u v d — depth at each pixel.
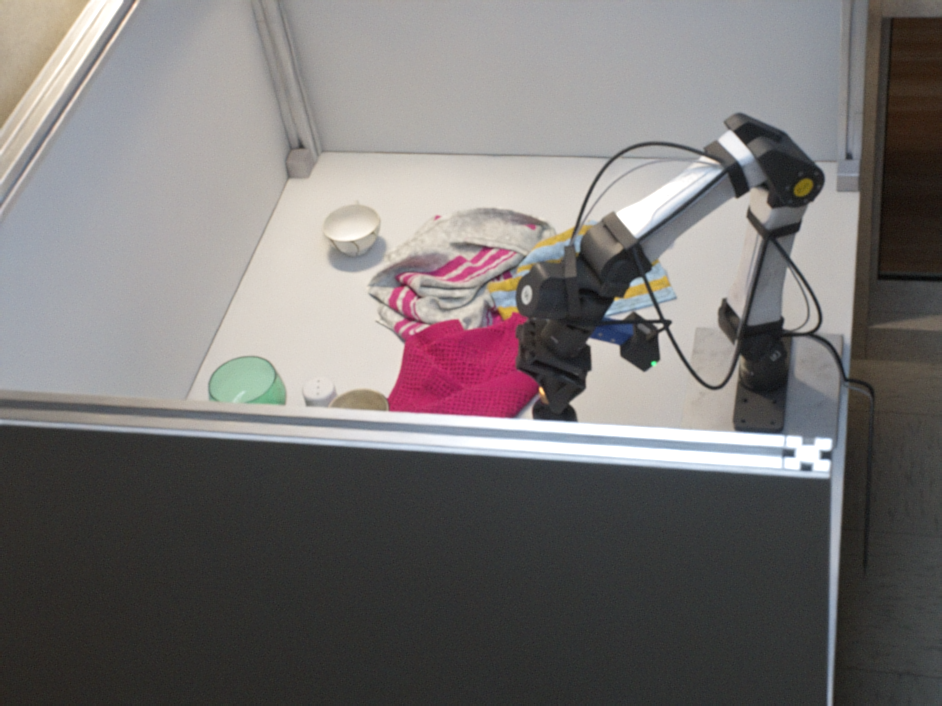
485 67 2.649
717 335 2.350
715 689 1.595
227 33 2.519
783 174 1.967
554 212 2.638
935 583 2.843
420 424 1.453
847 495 3.012
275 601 1.646
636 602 1.522
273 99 2.719
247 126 2.613
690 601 1.503
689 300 2.438
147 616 1.715
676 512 1.417
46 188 1.997
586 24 2.550
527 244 2.547
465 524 1.491
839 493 2.125
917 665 2.726
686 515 1.417
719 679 1.582
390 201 2.717
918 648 2.750
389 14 2.614
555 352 2.066
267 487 1.513
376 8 2.611
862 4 2.381
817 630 1.494
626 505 1.424
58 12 2.202
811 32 2.478
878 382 3.214
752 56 2.529
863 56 2.443
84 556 1.658
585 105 2.662
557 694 1.660
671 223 1.977
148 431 1.493
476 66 2.651
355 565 1.573
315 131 2.811
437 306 2.481
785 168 1.962
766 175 1.961
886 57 2.887
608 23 2.540
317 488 1.499
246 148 2.612
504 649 1.623
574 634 1.579
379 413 1.470
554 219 2.624
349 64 2.703
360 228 2.646
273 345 2.487
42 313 2.001
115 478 1.552
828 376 2.261
